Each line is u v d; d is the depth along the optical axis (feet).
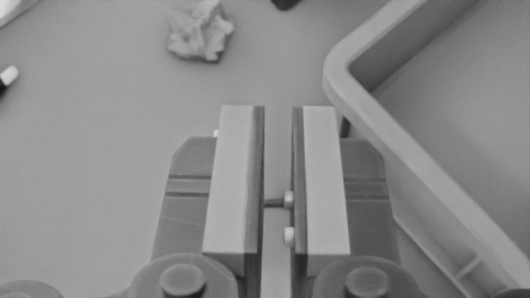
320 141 0.349
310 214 0.303
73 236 1.173
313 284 0.287
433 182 0.928
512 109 1.187
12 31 1.325
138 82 1.272
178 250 0.305
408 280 0.265
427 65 1.223
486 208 1.126
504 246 0.892
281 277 1.137
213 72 1.273
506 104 1.191
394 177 1.082
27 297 0.251
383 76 1.175
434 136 1.175
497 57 1.224
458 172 1.150
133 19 1.321
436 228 1.072
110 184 1.205
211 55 1.236
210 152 0.365
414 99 1.201
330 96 1.014
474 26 1.248
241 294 0.283
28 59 1.300
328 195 0.314
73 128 1.245
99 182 1.207
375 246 0.306
